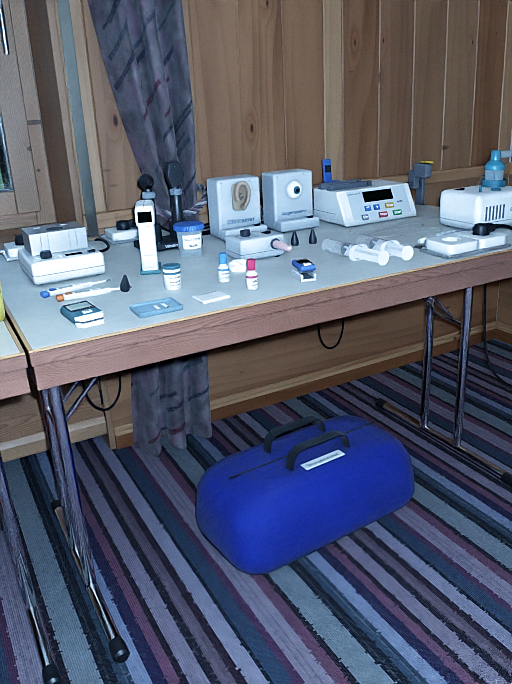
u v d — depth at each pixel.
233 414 2.296
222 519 1.481
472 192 1.550
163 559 1.594
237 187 1.561
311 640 1.331
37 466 2.035
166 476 1.949
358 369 2.523
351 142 2.203
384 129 2.252
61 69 1.689
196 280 1.267
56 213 2.072
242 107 1.973
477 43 2.338
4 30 1.784
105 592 1.493
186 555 1.605
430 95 2.305
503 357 2.668
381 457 1.610
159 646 1.334
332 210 1.714
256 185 1.600
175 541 1.658
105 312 1.103
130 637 1.360
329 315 1.204
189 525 1.719
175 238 1.561
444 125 2.378
